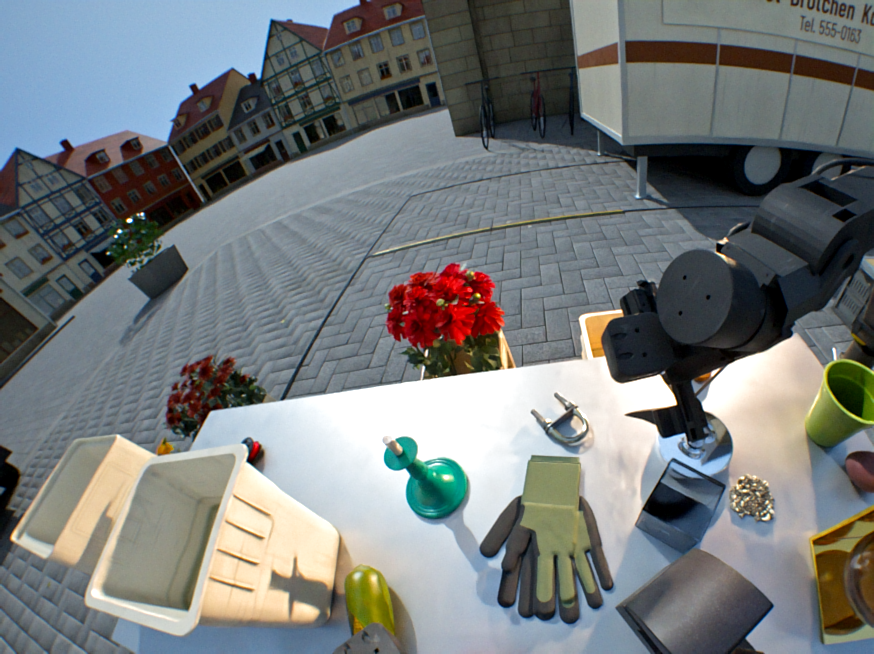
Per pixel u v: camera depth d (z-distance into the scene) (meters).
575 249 1.909
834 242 0.153
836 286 0.177
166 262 3.626
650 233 1.956
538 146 4.175
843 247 0.154
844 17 1.109
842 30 1.175
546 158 3.603
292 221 3.994
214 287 2.915
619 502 0.429
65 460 0.277
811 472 0.401
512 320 1.532
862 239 0.161
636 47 1.477
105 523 0.237
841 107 1.589
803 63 1.410
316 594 0.337
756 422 0.472
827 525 0.347
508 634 0.333
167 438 1.350
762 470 0.420
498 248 2.049
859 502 0.354
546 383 0.584
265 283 2.509
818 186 0.177
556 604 0.352
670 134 1.914
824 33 1.222
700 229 1.946
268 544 0.286
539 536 0.402
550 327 1.467
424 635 0.337
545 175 3.061
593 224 2.121
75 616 0.633
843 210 0.151
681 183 2.573
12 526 0.945
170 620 0.159
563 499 0.433
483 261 1.958
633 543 0.389
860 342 0.455
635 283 1.610
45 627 0.569
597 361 0.602
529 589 0.362
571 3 2.251
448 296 0.706
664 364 0.233
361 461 0.521
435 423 0.557
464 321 0.709
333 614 0.354
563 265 1.801
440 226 2.488
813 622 0.276
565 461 0.476
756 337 0.192
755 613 0.175
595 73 2.213
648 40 1.441
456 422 0.553
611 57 1.702
